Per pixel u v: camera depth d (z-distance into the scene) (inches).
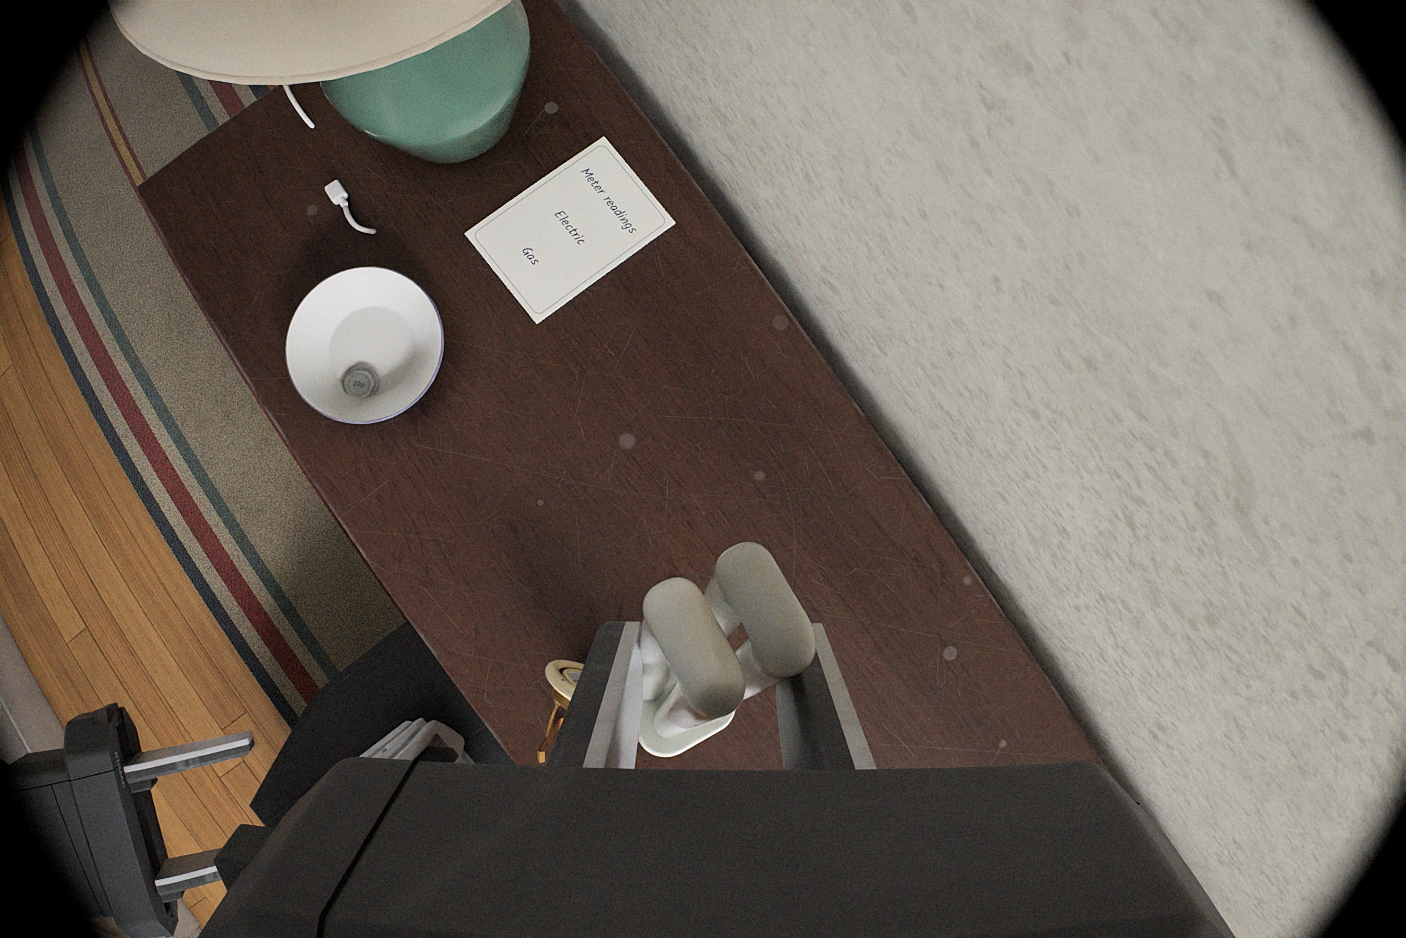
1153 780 18.74
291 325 16.86
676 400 18.64
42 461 45.62
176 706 45.81
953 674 18.96
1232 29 5.62
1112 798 2.74
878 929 2.21
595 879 2.41
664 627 3.94
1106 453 11.93
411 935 2.16
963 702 18.94
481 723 41.30
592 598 18.16
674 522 18.46
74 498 45.78
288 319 17.78
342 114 15.24
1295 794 12.27
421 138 15.51
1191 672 13.58
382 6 8.90
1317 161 5.71
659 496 18.46
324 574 47.21
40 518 45.40
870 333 17.44
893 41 9.97
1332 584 8.69
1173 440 10.16
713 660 3.84
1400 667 8.08
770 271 20.75
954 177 10.89
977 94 9.26
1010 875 2.40
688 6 14.50
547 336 18.41
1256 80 5.76
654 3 15.74
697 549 18.48
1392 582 7.61
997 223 10.71
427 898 2.29
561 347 18.43
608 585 18.22
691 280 18.85
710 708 3.85
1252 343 7.80
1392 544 7.34
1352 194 5.56
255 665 46.39
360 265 18.04
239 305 17.67
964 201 11.07
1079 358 11.02
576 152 18.74
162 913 10.94
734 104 15.81
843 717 4.09
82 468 45.96
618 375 18.53
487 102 15.39
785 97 13.71
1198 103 6.51
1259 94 5.83
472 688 17.76
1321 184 5.82
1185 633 12.97
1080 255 9.56
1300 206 6.18
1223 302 7.84
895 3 9.38
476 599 17.89
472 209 18.39
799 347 19.03
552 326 18.43
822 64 11.90
